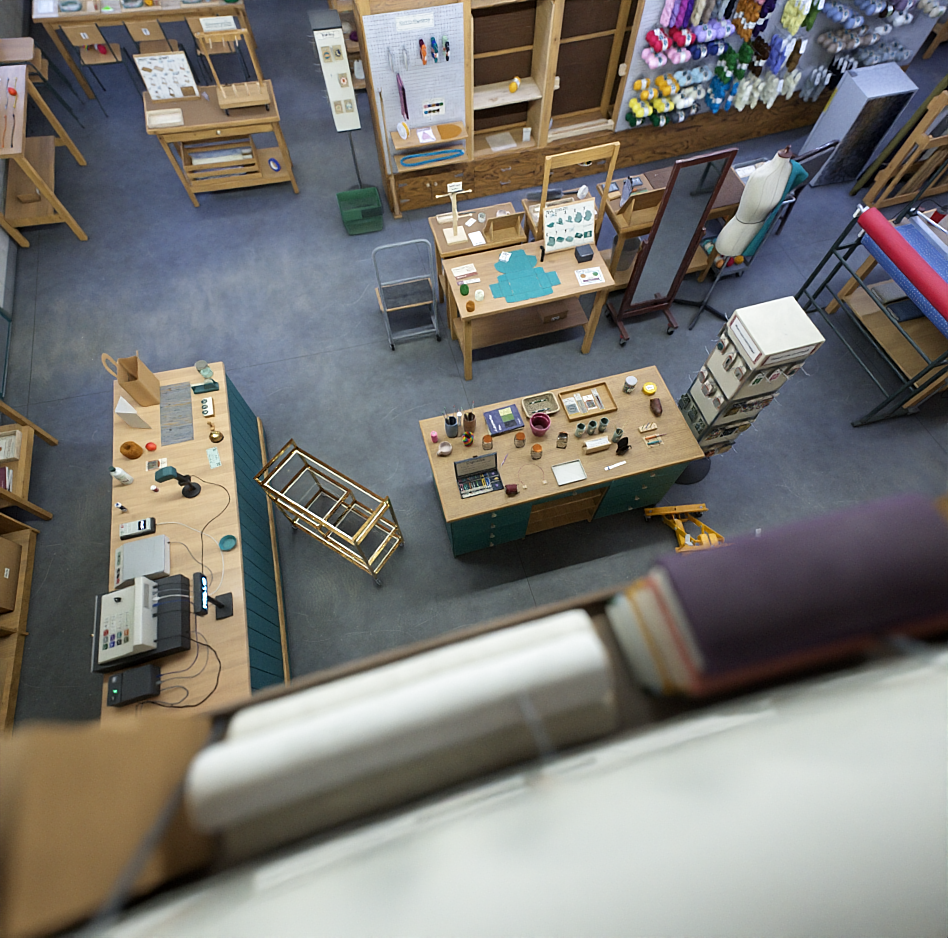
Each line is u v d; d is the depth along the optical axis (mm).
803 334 3158
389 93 5051
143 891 1153
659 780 234
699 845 126
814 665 1352
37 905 731
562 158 4107
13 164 5773
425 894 165
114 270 5558
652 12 5136
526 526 3963
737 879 100
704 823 143
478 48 5332
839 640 1013
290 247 5760
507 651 1228
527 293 4321
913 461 4612
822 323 5297
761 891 92
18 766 755
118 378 3521
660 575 1070
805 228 5887
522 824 231
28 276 5494
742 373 3294
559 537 4282
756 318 3215
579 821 197
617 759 382
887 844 98
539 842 183
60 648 3905
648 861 125
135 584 2905
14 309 5303
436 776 1129
